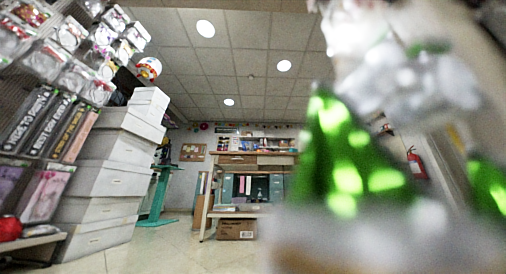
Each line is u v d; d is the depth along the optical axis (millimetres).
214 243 1363
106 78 1385
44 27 1085
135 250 1160
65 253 919
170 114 4638
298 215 125
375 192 112
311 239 103
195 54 2365
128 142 1403
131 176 1392
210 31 2032
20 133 846
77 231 982
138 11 1793
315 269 94
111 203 1224
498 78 293
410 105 292
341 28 420
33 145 895
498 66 310
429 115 258
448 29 361
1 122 893
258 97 3450
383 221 94
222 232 1502
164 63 2533
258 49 2284
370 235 91
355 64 336
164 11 1797
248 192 3245
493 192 169
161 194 2359
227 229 1513
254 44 2211
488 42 347
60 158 1042
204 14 1830
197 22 1913
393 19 467
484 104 230
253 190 3742
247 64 2559
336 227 99
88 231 1046
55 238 878
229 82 2978
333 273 88
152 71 1881
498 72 301
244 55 2392
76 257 972
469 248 79
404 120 304
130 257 1032
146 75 1894
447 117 262
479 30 367
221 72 2728
